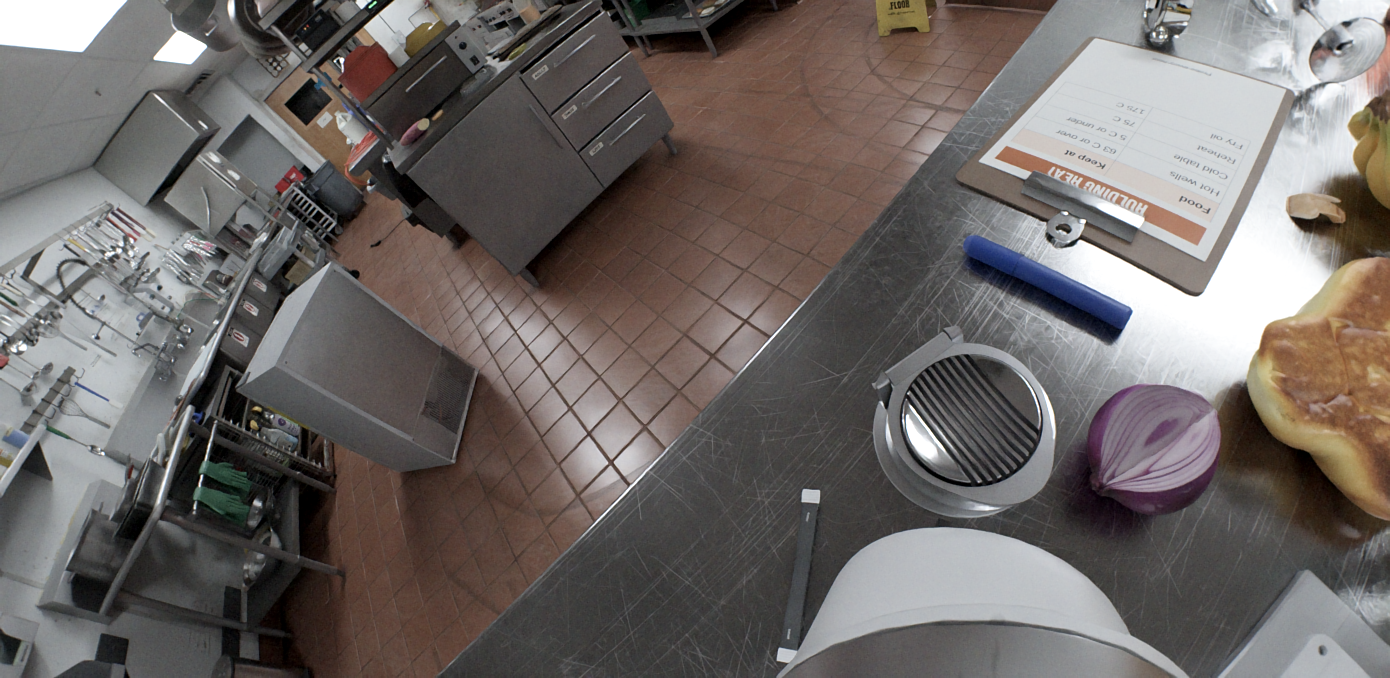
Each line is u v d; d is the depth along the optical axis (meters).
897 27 2.128
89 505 1.323
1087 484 0.219
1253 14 0.291
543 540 1.470
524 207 2.016
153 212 3.258
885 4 2.077
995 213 0.345
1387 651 0.086
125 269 2.514
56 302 1.524
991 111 0.405
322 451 2.594
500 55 1.821
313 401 1.452
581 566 0.349
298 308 1.458
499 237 2.012
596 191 2.186
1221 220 0.235
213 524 1.854
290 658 1.716
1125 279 0.263
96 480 1.466
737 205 1.943
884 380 0.289
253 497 2.092
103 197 2.657
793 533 0.292
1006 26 1.810
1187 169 0.266
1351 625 0.101
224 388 2.120
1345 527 0.125
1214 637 0.143
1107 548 0.196
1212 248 0.232
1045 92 0.378
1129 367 0.236
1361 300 0.130
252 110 4.830
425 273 3.189
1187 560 0.169
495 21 5.320
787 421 0.339
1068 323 0.271
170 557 1.596
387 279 3.584
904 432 0.266
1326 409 0.132
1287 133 0.228
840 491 0.293
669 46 3.505
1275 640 0.120
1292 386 0.146
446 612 1.474
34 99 1.399
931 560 0.082
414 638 1.469
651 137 2.213
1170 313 0.235
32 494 1.124
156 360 2.309
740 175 2.049
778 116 2.187
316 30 1.520
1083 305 0.262
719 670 0.262
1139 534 0.190
